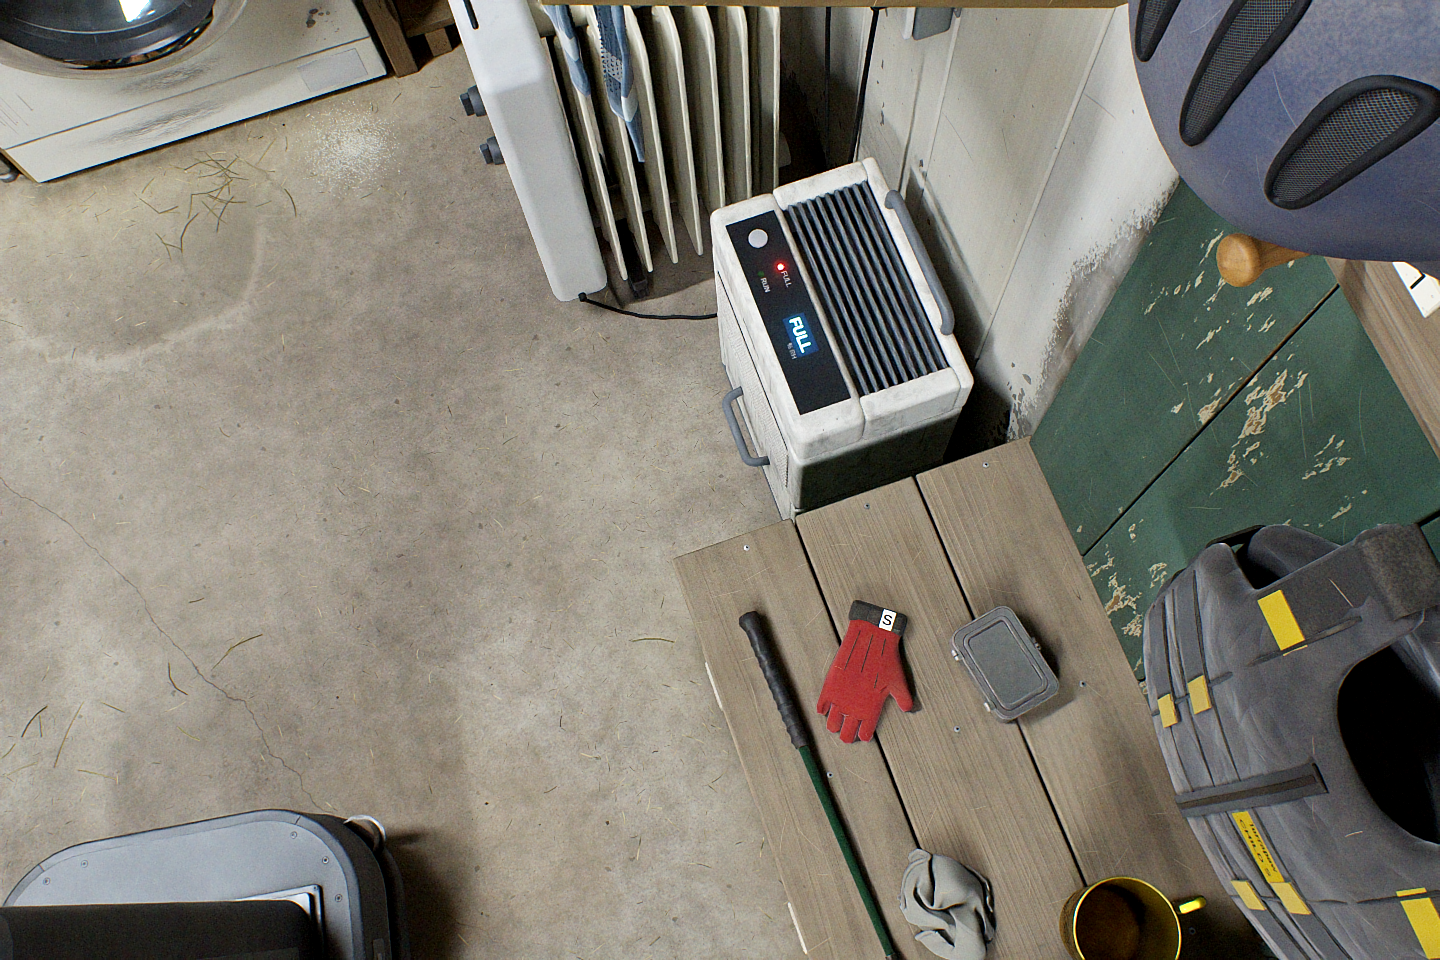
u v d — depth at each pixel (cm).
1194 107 41.0
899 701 129.8
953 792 128.0
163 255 204.4
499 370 195.8
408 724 179.3
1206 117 40.6
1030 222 122.5
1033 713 130.2
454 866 173.0
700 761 176.1
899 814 127.5
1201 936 122.9
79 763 179.5
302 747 178.9
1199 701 80.9
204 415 195.4
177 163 209.7
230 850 150.5
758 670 132.6
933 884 124.4
